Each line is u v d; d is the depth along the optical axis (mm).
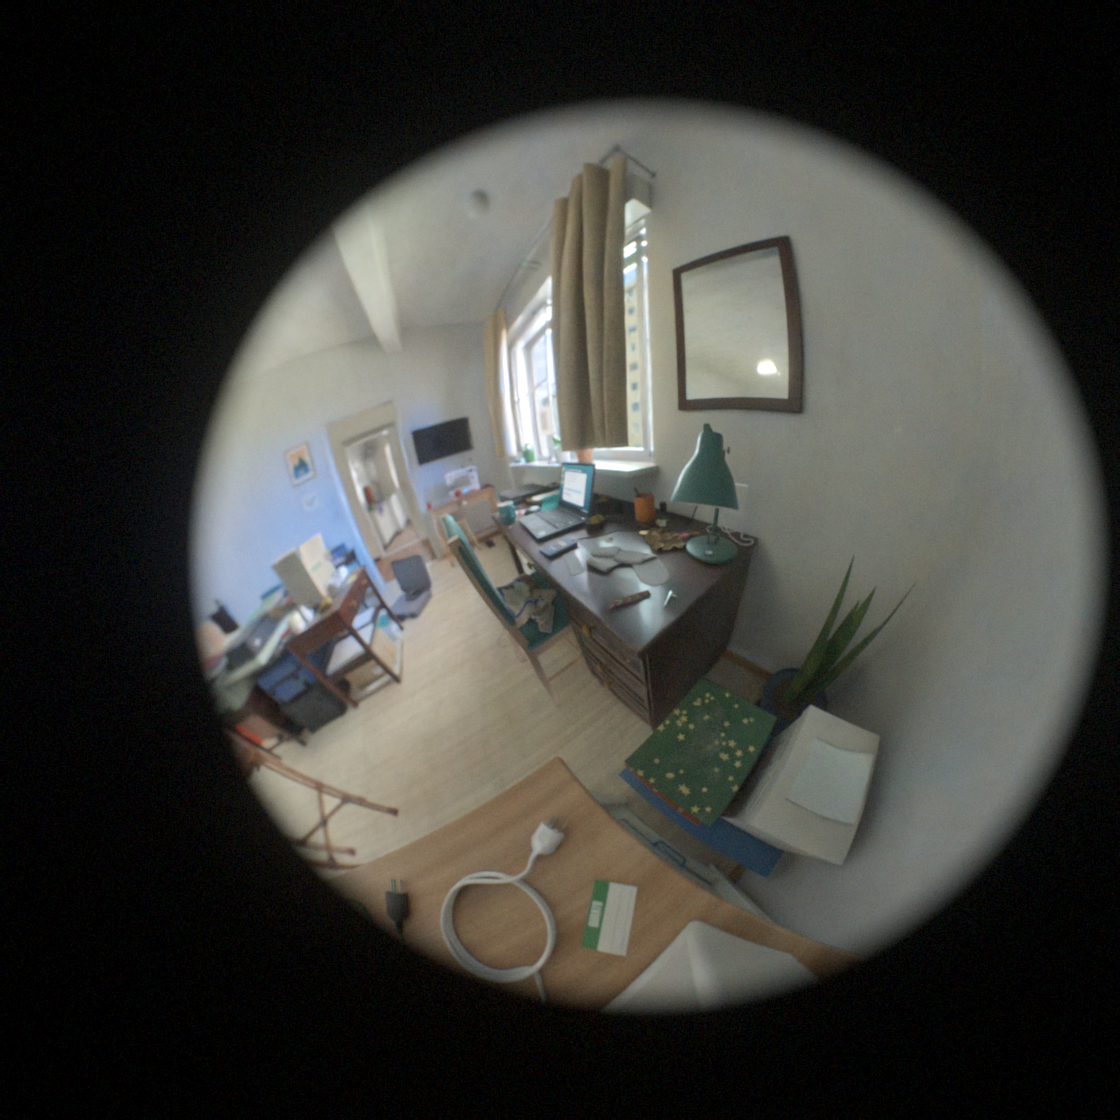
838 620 643
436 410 1572
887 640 499
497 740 698
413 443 1473
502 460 2460
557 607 852
